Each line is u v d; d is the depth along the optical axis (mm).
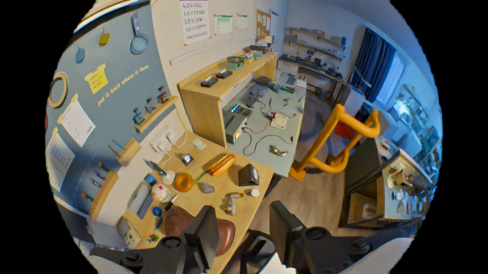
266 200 1309
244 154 808
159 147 529
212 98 518
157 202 468
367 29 904
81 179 143
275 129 953
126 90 307
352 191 1094
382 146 834
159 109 455
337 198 1228
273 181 840
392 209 371
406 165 417
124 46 208
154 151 569
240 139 888
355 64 1751
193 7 359
